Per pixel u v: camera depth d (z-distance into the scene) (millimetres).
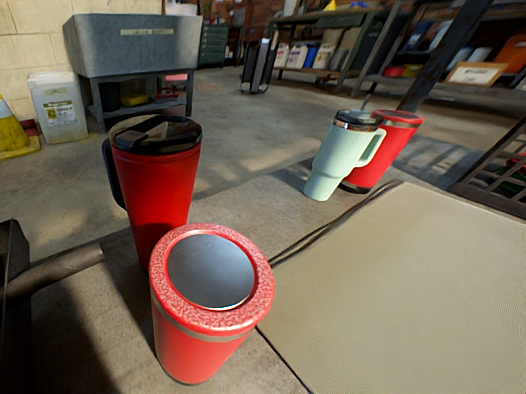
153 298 120
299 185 476
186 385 197
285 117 1516
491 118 1431
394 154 373
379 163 388
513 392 172
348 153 347
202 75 3717
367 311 240
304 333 225
